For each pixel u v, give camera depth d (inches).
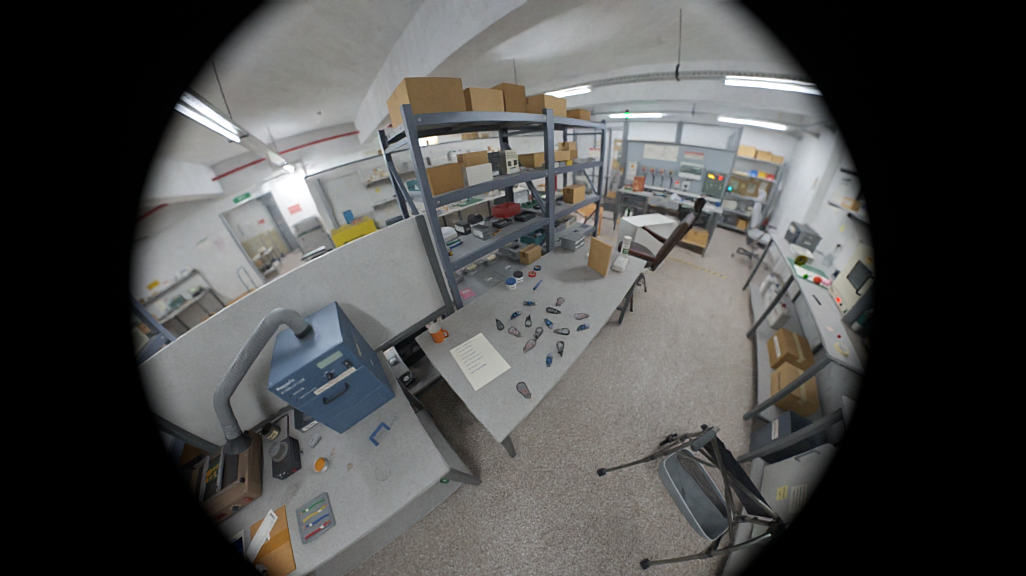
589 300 51.50
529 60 92.44
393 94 35.94
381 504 18.87
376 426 27.95
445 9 34.98
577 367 68.42
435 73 54.94
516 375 37.41
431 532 33.69
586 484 39.99
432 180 42.80
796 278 38.25
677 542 24.38
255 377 25.67
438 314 51.56
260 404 27.02
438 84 34.49
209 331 18.72
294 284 27.61
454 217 157.08
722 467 20.85
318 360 20.71
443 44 43.05
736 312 72.98
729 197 141.38
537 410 58.32
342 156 151.86
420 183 39.44
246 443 18.12
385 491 20.27
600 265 58.89
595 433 50.01
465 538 32.77
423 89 33.30
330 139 131.37
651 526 28.84
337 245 91.59
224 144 67.48
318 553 12.64
